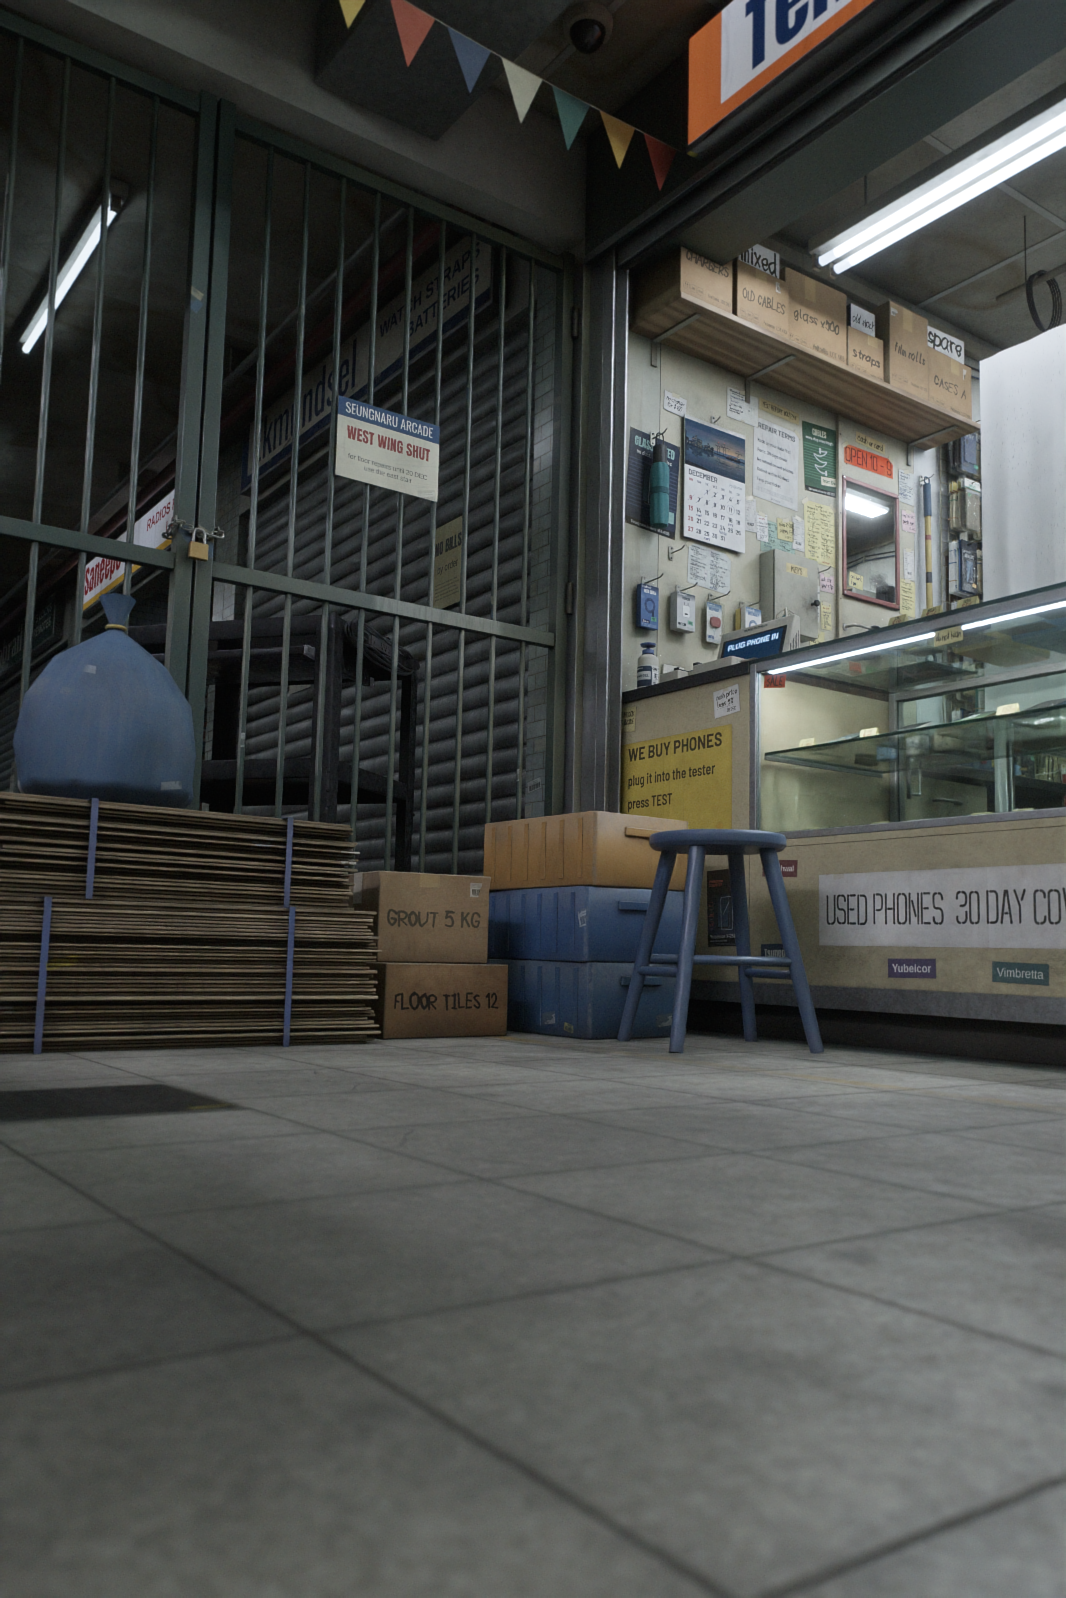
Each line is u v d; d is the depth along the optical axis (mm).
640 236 3411
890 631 2661
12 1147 1131
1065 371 3163
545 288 3727
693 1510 424
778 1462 466
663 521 3582
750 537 3886
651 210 3321
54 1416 495
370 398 3156
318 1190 960
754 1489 442
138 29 2826
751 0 2970
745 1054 2382
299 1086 1666
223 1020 2267
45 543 2646
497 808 3763
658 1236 831
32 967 2075
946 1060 2360
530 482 3794
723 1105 1563
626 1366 569
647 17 3157
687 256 3513
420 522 4336
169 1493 428
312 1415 501
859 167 3141
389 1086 1689
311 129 3134
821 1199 972
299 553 5198
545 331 3707
